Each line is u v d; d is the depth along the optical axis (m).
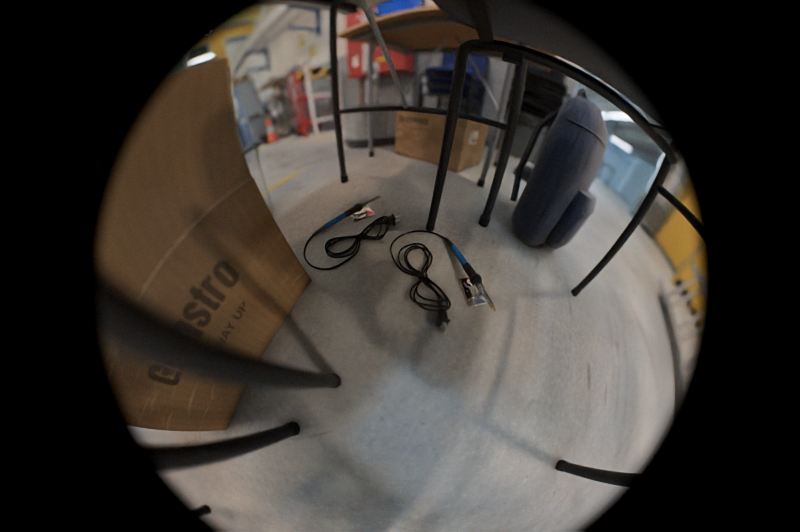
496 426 0.189
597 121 0.106
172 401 0.063
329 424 0.195
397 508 0.115
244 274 0.181
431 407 0.216
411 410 0.214
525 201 0.353
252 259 0.189
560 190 0.256
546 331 0.278
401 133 0.734
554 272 0.371
